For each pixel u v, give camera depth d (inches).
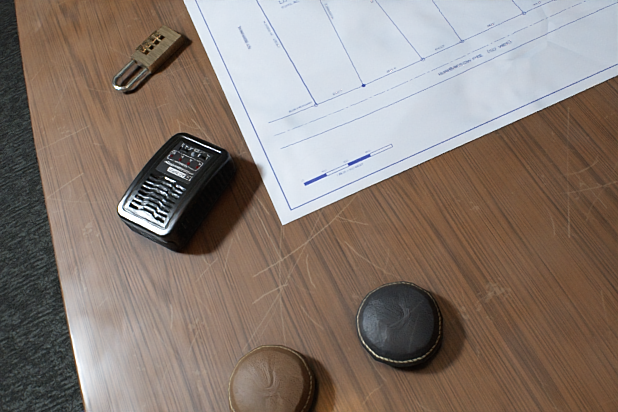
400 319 19.48
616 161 22.18
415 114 24.52
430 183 22.96
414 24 26.76
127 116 26.95
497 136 23.46
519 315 20.13
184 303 22.25
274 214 23.41
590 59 24.41
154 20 29.55
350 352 20.43
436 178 23.02
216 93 26.77
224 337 21.39
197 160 23.33
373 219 22.63
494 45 25.51
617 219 21.14
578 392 18.74
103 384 21.30
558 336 19.62
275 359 19.64
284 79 26.49
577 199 21.73
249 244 22.97
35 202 62.12
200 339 21.50
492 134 23.54
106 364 21.63
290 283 21.95
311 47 27.10
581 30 25.15
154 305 22.41
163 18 29.52
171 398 20.68
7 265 59.08
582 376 18.94
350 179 23.57
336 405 19.70
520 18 25.96
